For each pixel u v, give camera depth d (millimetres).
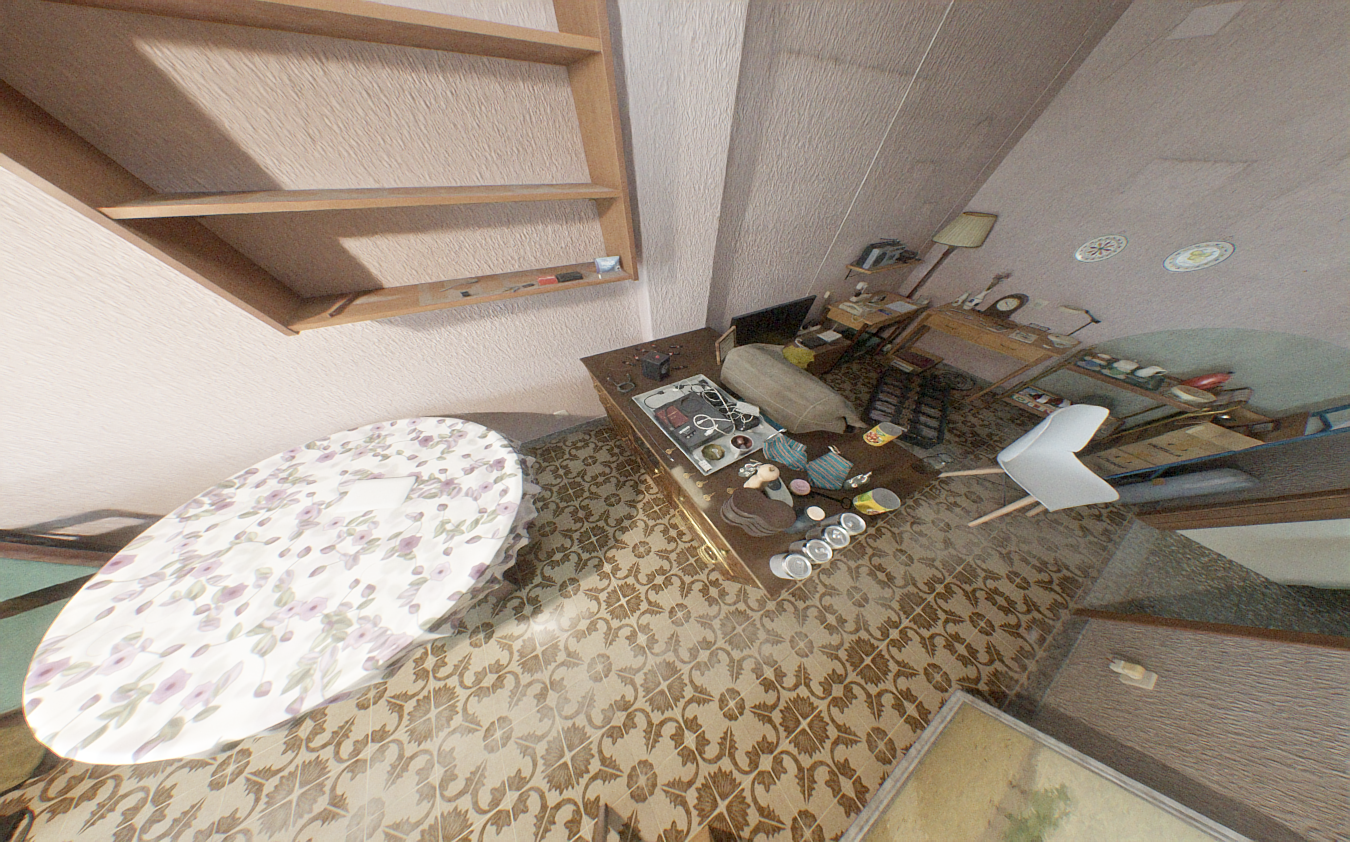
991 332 2079
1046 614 1335
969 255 2258
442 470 1080
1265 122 1275
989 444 2104
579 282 980
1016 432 2201
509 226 930
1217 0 1234
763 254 1562
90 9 452
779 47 885
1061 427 1423
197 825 878
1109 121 1551
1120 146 1562
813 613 1316
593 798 932
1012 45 1251
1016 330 2108
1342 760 649
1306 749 686
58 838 857
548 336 1340
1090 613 1290
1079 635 1226
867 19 933
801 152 1194
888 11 942
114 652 686
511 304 1138
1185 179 1471
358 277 858
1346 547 1263
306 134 627
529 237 982
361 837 870
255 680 657
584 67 663
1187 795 716
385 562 844
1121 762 828
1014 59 1313
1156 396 1577
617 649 1206
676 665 1173
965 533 1609
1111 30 1432
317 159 659
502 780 953
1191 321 1654
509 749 1002
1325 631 1313
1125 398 1994
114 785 928
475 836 876
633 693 1111
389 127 670
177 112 545
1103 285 1831
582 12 579
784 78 957
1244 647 915
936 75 1199
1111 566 1497
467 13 602
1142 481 1751
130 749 573
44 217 566
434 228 849
